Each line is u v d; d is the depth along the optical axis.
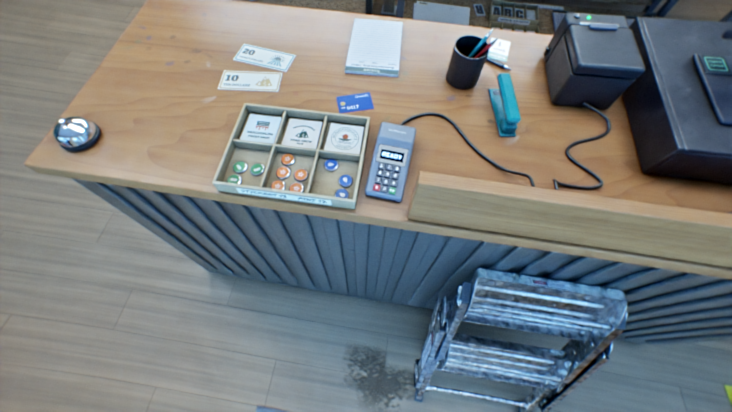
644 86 0.798
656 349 1.517
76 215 1.791
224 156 0.737
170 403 1.403
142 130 0.811
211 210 0.879
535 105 0.859
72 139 0.755
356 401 1.412
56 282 1.629
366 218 0.719
